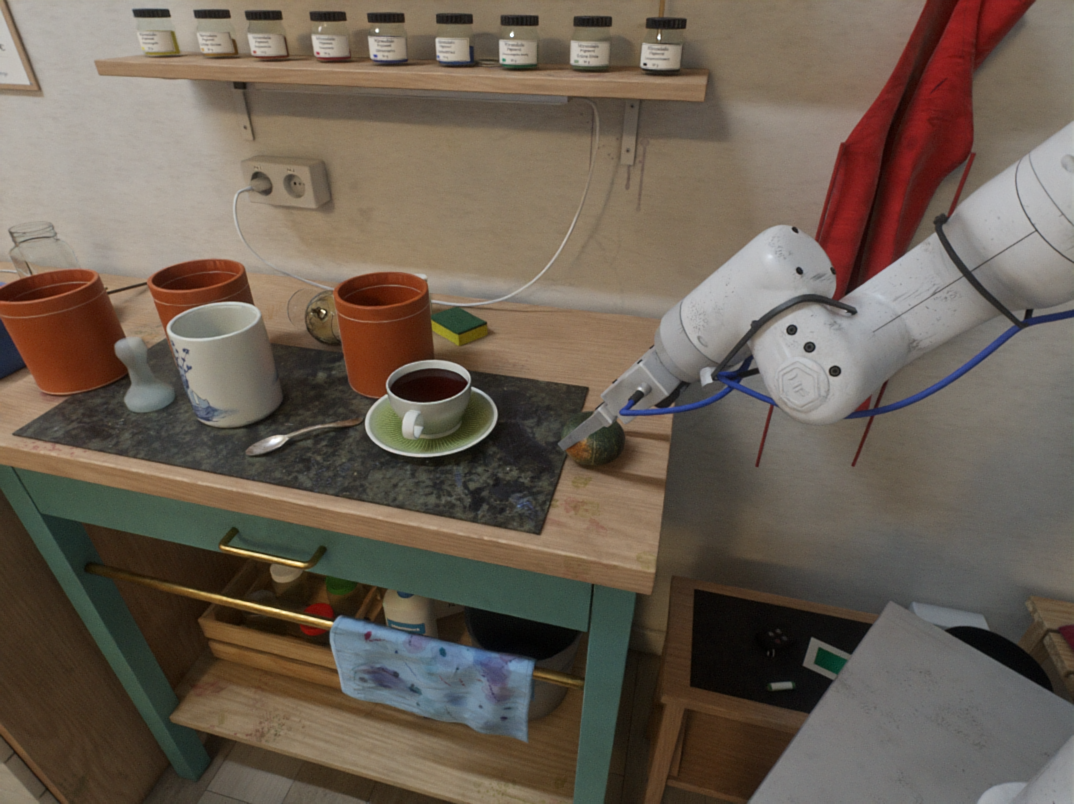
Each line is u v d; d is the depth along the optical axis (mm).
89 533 1035
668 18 733
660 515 653
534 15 783
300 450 734
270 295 1112
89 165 1180
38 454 736
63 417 786
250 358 738
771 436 1134
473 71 795
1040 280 344
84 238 1280
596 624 691
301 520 680
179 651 1285
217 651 1255
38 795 1042
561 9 853
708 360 528
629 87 733
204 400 742
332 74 810
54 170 1206
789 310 451
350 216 1103
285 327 1007
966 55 717
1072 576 1138
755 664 964
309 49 965
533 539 622
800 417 462
